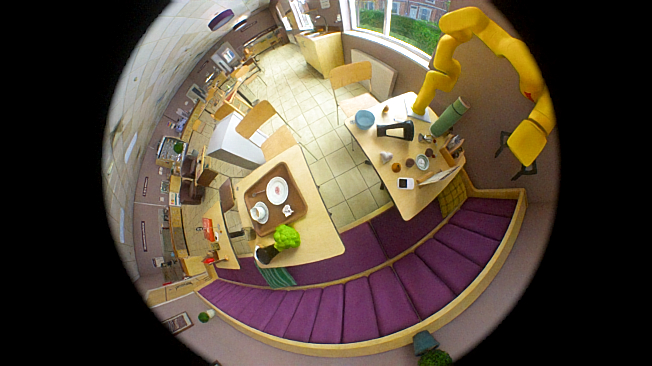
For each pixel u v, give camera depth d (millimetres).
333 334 163
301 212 557
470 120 394
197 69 2317
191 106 3530
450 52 142
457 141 382
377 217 751
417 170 505
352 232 752
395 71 835
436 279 237
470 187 517
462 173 594
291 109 1766
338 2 452
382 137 587
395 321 145
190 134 3697
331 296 480
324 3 540
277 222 570
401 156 541
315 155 1450
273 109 895
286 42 3528
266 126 1789
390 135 538
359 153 1352
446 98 523
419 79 668
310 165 1428
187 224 1940
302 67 2193
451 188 567
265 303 423
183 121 3007
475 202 417
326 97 1690
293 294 563
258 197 633
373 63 981
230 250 577
